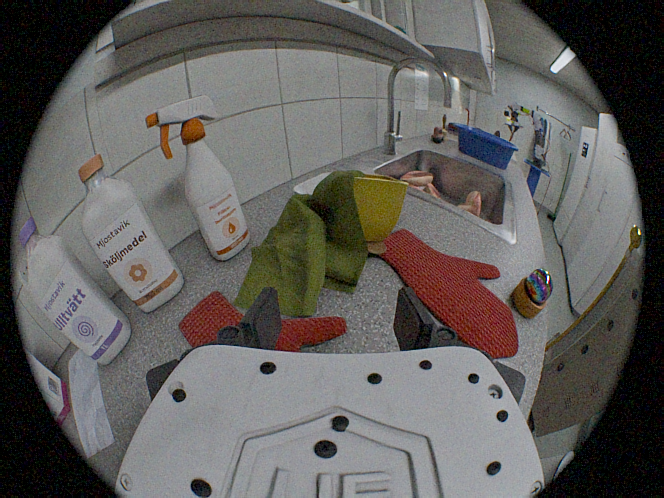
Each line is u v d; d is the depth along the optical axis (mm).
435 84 826
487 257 274
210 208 243
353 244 257
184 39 134
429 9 318
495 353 158
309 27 268
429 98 848
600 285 473
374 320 222
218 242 278
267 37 241
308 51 323
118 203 141
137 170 224
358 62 433
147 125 133
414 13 383
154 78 152
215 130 306
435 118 1014
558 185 1605
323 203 280
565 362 316
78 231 154
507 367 54
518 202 417
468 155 718
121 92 117
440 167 718
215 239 273
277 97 356
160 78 161
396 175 645
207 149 213
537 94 1070
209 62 208
